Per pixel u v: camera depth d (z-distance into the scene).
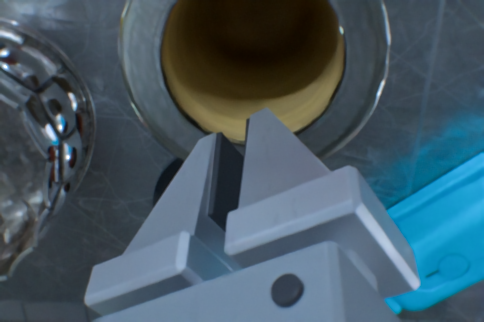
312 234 0.104
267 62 0.255
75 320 1.673
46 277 0.364
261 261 0.111
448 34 0.270
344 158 0.307
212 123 0.201
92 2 0.273
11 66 0.247
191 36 0.225
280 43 0.258
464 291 0.347
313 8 0.234
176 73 0.200
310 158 0.120
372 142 0.301
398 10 0.266
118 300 0.126
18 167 0.308
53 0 0.274
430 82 0.282
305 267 0.094
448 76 0.280
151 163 0.316
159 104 0.186
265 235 0.107
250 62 0.256
